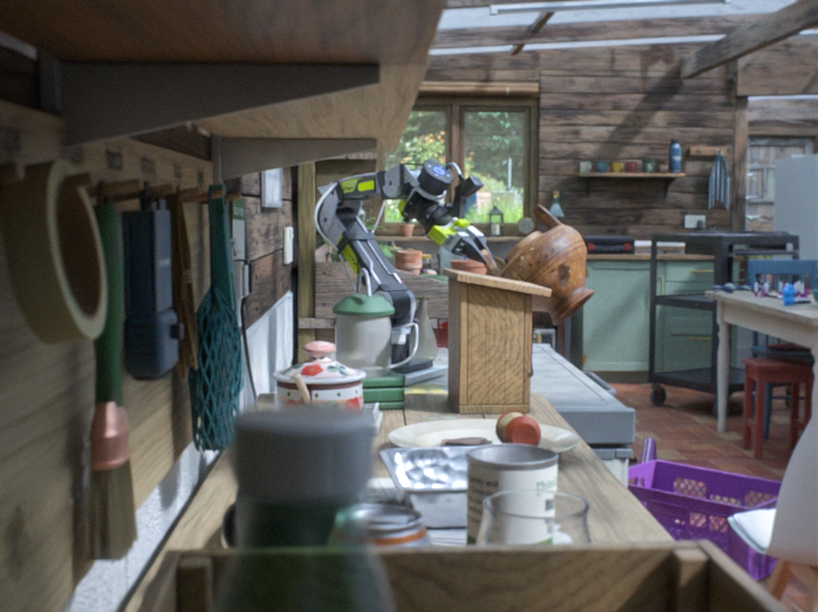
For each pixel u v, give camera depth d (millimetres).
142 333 831
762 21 6242
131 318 832
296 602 573
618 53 7953
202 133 1401
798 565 2520
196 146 1355
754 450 5358
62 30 586
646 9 6504
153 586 518
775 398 5971
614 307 7609
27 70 689
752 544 2460
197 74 717
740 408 6729
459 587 579
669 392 7327
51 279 562
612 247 7595
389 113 1088
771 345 5979
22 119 627
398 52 667
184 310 971
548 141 7987
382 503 1132
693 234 6688
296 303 3117
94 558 729
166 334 842
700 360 7659
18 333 622
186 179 1183
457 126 7987
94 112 717
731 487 3956
